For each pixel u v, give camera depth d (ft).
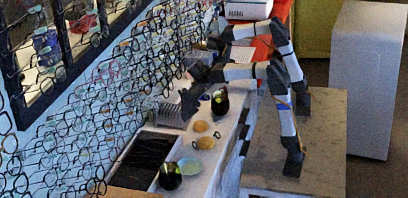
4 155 4.966
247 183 6.879
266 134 7.789
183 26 8.904
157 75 8.643
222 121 8.087
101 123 6.845
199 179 6.944
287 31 7.965
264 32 7.916
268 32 7.876
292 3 13.984
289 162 7.090
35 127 5.416
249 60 9.767
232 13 11.386
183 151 7.513
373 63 9.659
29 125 5.170
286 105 6.642
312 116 8.085
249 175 7.015
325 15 14.093
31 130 5.353
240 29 8.024
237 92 8.802
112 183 6.931
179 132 7.938
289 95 6.709
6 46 4.728
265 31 7.899
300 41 14.523
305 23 14.242
